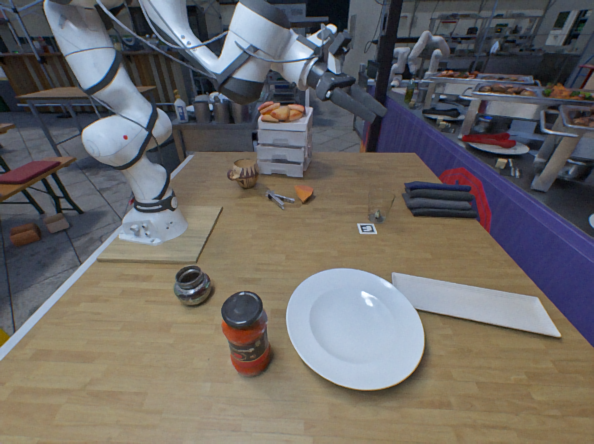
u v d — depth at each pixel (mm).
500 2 7561
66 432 462
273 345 586
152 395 508
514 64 5866
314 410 483
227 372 540
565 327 612
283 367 547
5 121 5330
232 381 526
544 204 863
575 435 448
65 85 5496
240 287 723
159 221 832
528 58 5773
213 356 568
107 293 712
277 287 721
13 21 7020
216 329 620
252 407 489
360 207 1048
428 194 1025
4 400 504
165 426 467
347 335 593
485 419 469
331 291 671
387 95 2428
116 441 450
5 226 2321
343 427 462
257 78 516
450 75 1711
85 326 631
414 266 779
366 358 539
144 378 533
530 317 626
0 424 473
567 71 6246
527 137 1313
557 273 809
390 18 2104
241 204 1080
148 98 5594
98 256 812
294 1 9183
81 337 608
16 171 2055
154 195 792
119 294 709
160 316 651
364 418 472
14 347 591
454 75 1758
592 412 475
